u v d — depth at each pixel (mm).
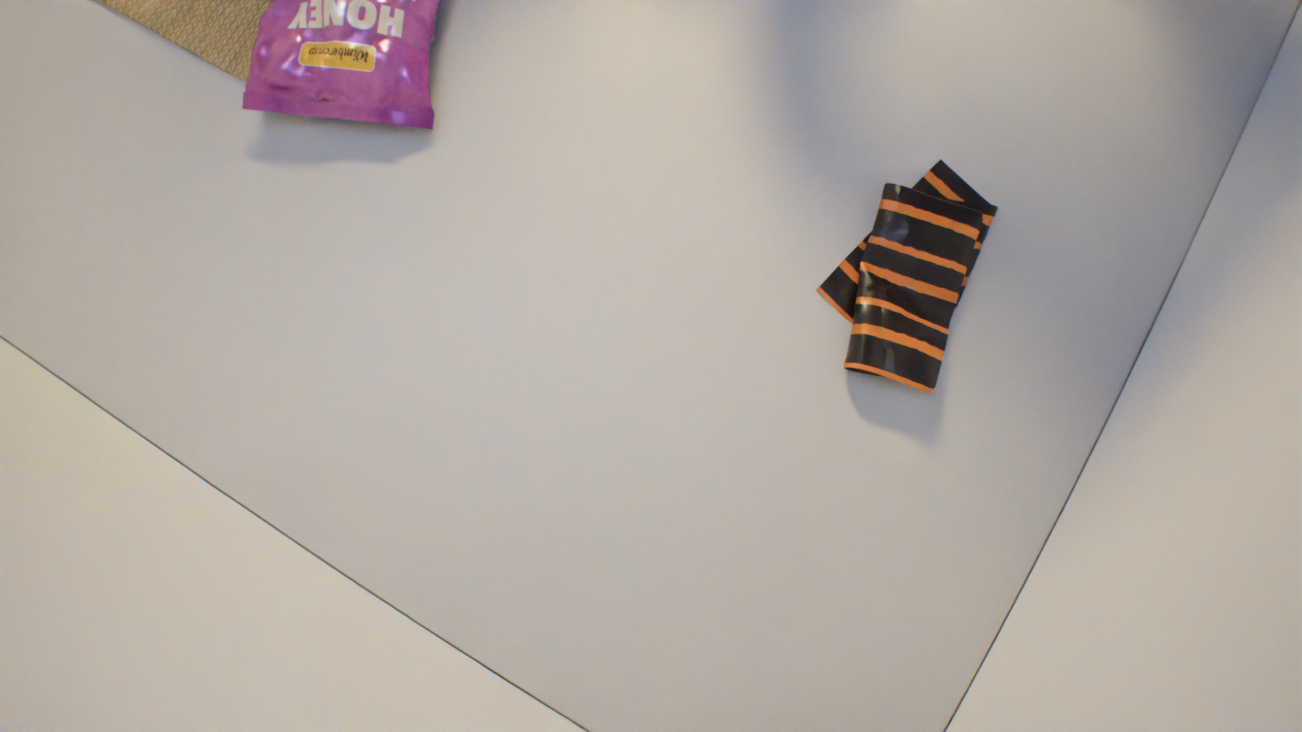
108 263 732
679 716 677
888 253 715
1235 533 472
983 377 715
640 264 730
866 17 763
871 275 715
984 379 715
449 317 724
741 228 734
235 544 607
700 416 711
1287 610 402
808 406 712
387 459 707
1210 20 764
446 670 622
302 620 550
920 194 714
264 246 733
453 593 691
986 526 698
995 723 608
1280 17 765
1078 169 742
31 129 751
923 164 742
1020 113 749
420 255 731
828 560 694
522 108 750
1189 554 503
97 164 745
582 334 721
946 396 713
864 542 696
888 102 751
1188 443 571
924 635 685
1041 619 632
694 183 740
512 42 760
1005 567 693
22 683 315
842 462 705
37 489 486
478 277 728
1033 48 759
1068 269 729
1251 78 755
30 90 757
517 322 723
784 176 741
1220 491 507
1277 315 547
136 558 484
